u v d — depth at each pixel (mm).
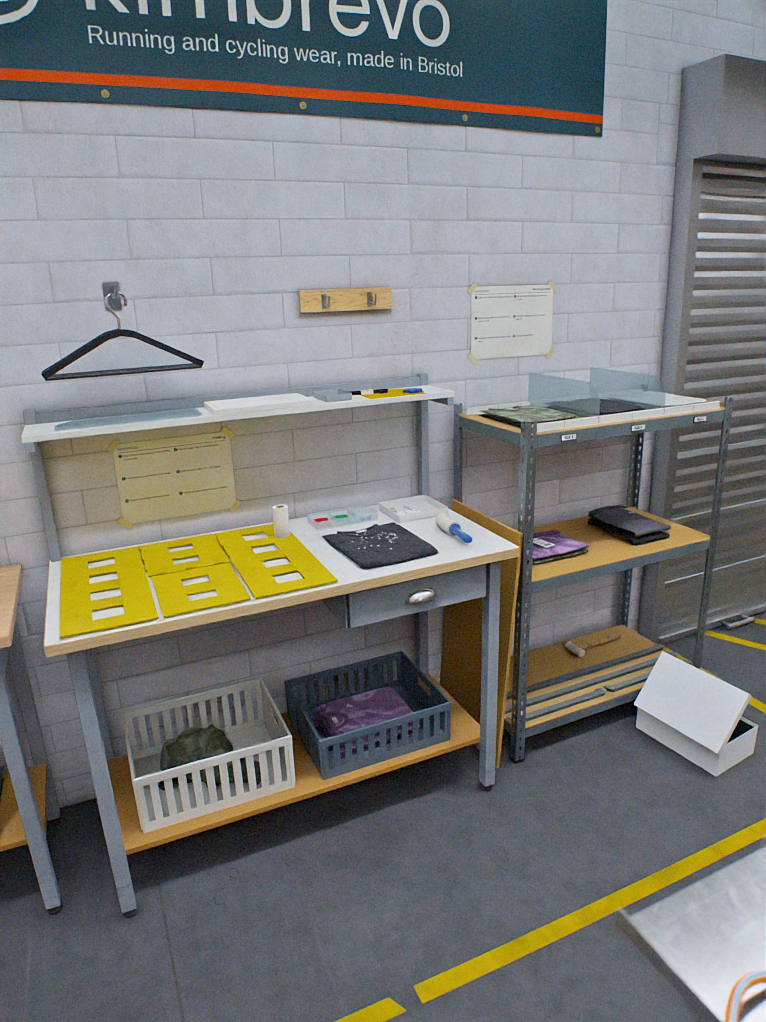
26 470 1961
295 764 2170
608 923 1792
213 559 1978
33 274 1839
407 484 2500
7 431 1914
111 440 2037
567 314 2593
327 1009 1595
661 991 1601
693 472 3020
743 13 2562
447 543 2070
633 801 2226
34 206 1797
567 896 1881
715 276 2809
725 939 892
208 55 1856
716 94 2398
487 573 2062
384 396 2158
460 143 2238
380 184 2167
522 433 2092
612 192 2532
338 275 2189
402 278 2281
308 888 1941
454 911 1851
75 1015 1587
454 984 1645
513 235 2408
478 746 2305
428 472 2480
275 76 1948
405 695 2514
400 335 2333
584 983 1633
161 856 2068
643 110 2491
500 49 2195
